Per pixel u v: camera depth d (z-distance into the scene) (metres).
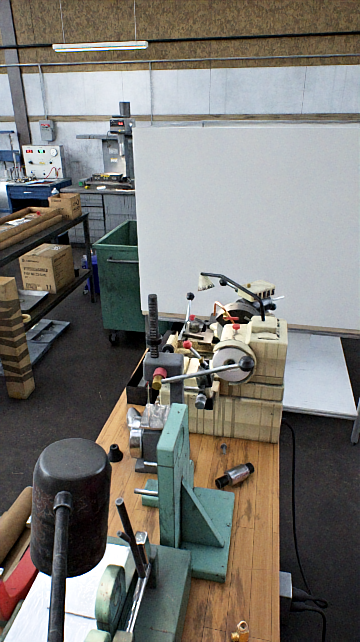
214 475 1.103
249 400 1.159
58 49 5.422
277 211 2.061
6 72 6.168
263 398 1.155
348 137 1.862
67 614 0.668
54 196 3.890
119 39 5.702
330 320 2.238
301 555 1.928
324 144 1.894
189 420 1.228
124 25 5.619
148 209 2.198
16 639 0.636
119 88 5.970
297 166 1.956
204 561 0.862
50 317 4.195
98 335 3.849
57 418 2.806
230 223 2.136
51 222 3.634
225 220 2.135
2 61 6.114
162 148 2.053
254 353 1.097
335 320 2.232
